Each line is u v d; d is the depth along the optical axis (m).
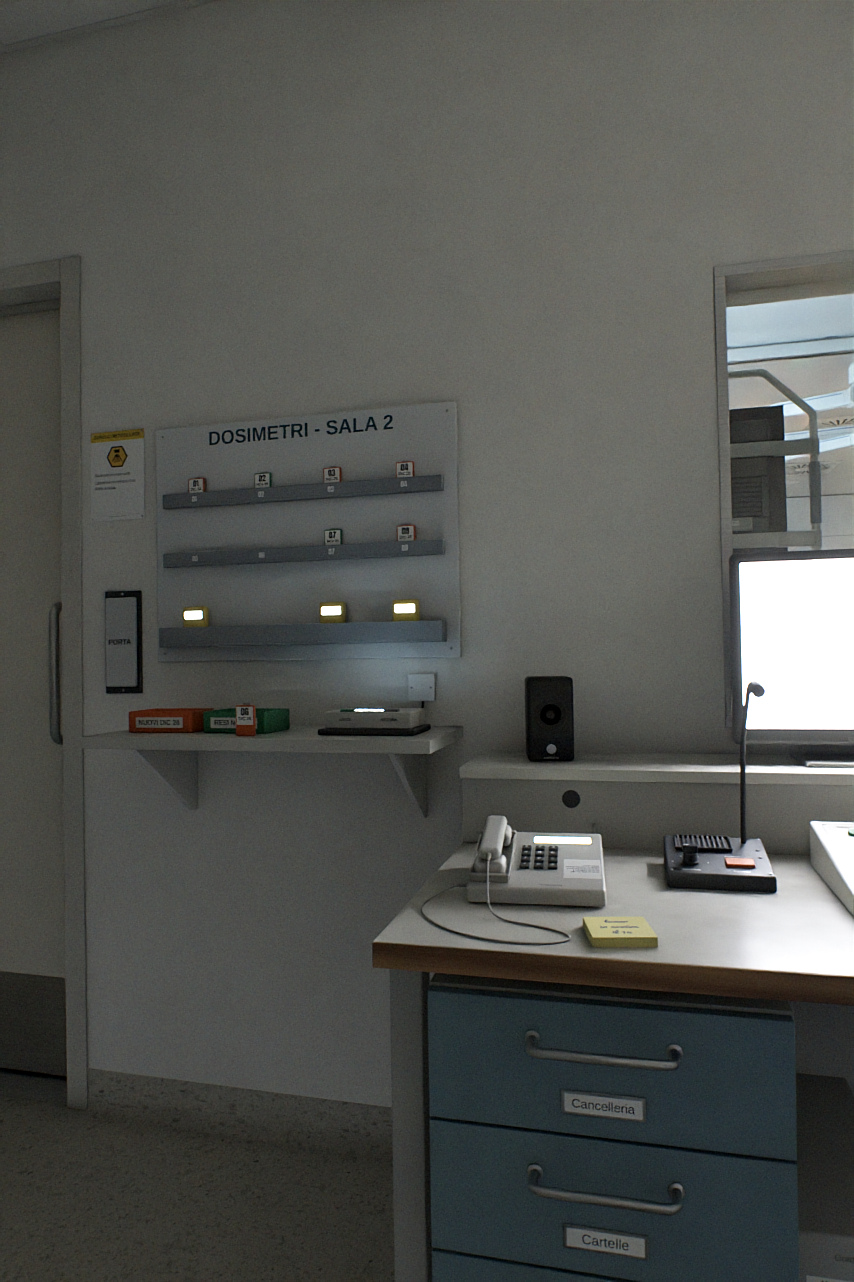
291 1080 1.881
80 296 2.053
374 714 1.623
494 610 1.780
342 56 1.888
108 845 2.011
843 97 1.619
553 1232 0.958
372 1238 1.550
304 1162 1.790
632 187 1.720
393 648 1.819
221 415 1.951
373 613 1.832
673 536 1.689
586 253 1.742
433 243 1.827
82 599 2.040
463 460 1.802
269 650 1.894
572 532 1.741
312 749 1.560
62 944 2.169
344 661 1.864
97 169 2.049
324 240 1.892
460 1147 0.987
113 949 2.003
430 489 1.783
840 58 1.622
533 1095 0.966
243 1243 1.541
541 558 1.756
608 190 1.732
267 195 1.930
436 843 1.804
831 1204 1.015
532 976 0.944
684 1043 0.925
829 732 1.431
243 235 1.944
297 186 1.912
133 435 2.007
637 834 1.438
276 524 1.894
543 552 1.755
